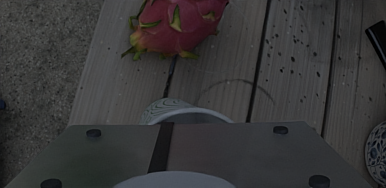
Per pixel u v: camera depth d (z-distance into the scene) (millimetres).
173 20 311
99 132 134
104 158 113
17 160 1060
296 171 100
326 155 111
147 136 134
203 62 384
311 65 408
